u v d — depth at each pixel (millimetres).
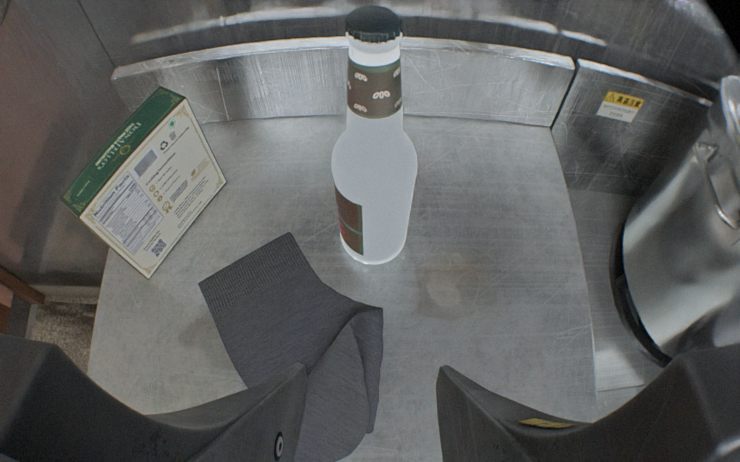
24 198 684
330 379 339
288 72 393
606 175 510
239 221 414
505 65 358
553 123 438
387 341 360
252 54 370
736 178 220
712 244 273
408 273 381
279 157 439
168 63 378
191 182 382
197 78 397
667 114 365
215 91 417
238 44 400
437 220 398
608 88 360
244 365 358
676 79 339
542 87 375
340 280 383
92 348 378
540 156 417
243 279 388
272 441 98
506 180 409
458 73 378
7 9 285
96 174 293
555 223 387
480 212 397
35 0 289
